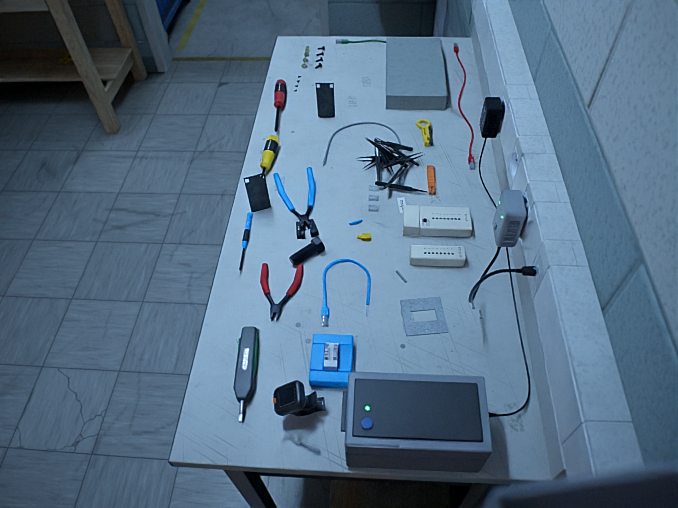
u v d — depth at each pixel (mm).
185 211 2364
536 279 760
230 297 985
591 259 702
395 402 735
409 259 1028
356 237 1067
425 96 1292
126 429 1742
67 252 2234
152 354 1917
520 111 919
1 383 1857
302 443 805
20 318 2029
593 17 708
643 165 568
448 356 896
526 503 190
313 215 1109
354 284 995
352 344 893
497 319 938
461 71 1427
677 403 488
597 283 681
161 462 1671
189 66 3111
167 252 2218
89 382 1852
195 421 836
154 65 3041
